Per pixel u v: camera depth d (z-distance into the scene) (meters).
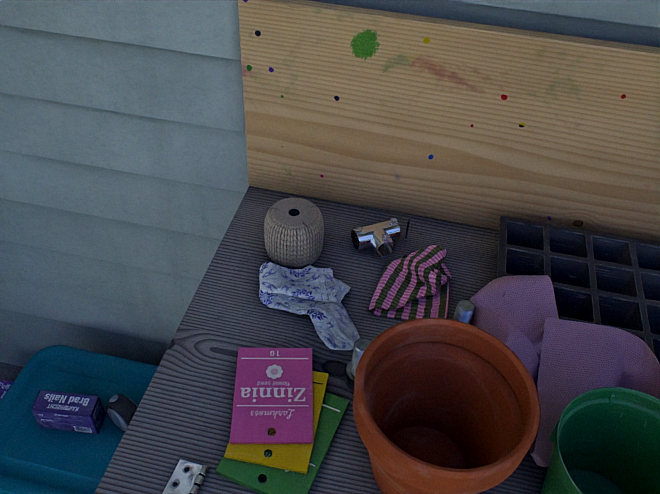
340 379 0.699
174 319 1.301
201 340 0.730
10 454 1.141
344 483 0.615
